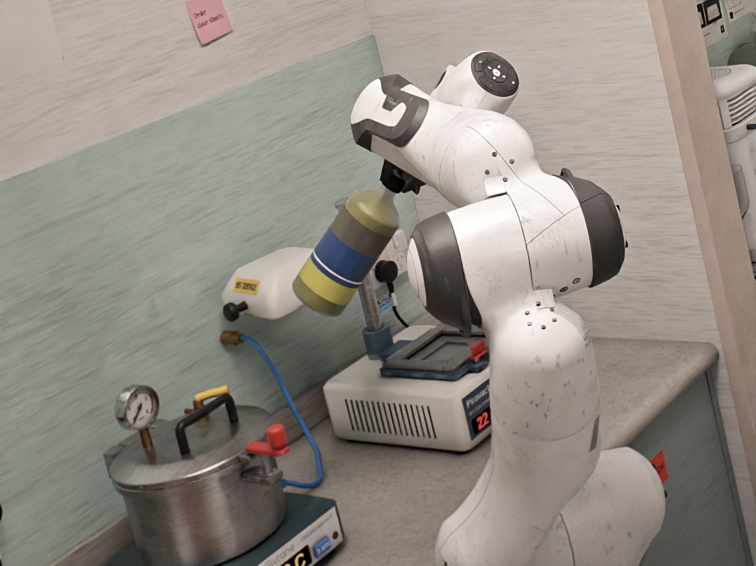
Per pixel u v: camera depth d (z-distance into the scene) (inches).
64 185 85.43
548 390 53.19
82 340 85.36
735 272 97.12
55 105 85.75
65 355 84.34
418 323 108.08
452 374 89.63
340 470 90.82
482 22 102.18
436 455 89.76
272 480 74.95
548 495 55.83
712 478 96.66
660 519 60.08
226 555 75.59
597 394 55.17
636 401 90.88
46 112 85.22
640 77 95.66
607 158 98.79
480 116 58.88
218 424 78.96
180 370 90.84
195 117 93.81
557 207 55.19
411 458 90.16
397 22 106.76
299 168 100.75
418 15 105.43
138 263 89.09
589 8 96.67
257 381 95.78
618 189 98.89
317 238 101.47
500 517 56.79
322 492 88.30
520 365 53.04
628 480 59.69
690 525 93.88
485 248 53.99
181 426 75.91
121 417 77.03
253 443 75.85
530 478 55.47
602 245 54.97
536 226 54.53
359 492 87.12
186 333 91.50
